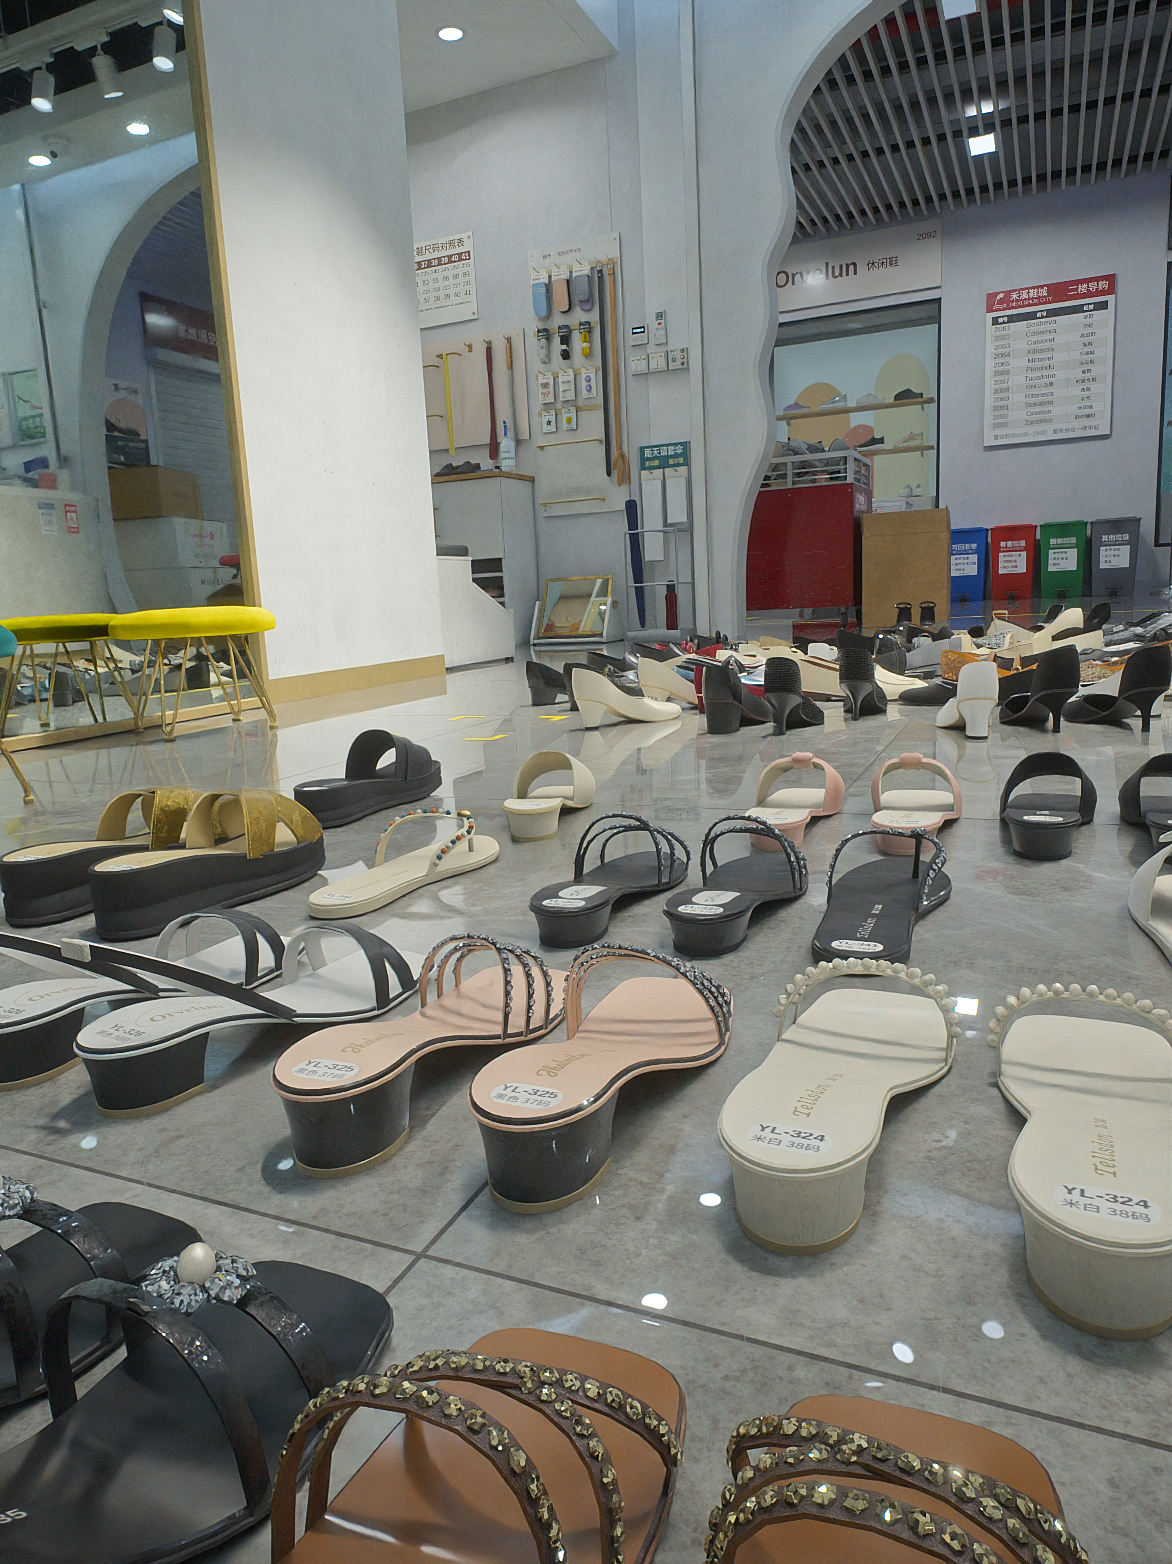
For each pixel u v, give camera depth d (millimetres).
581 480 5050
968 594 8361
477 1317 362
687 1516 280
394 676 3163
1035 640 2655
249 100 2540
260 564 2619
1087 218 7940
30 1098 545
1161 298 7838
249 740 1977
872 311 8710
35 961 614
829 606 5175
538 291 4915
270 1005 566
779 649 2919
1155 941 678
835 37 4275
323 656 2856
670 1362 336
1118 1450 294
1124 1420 304
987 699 1516
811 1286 369
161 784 1523
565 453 5059
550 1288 375
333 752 1758
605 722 1965
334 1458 305
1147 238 7806
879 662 2227
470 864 947
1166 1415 305
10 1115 528
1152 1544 265
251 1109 521
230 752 1825
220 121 2454
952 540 8385
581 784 1170
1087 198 7917
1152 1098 473
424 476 3290
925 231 8376
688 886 866
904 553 4878
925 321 9159
